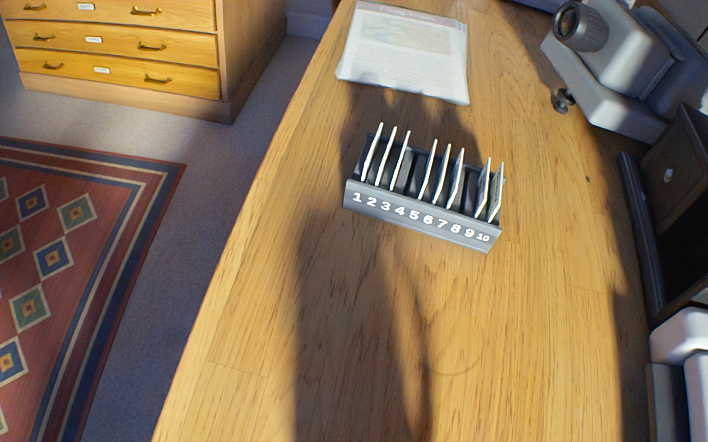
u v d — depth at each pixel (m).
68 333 0.983
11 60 1.678
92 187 1.277
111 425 0.870
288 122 0.431
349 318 0.313
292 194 0.376
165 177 1.335
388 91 0.482
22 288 1.031
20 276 1.051
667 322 0.292
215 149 1.437
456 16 0.631
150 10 1.174
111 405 0.899
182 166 1.371
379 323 0.313
